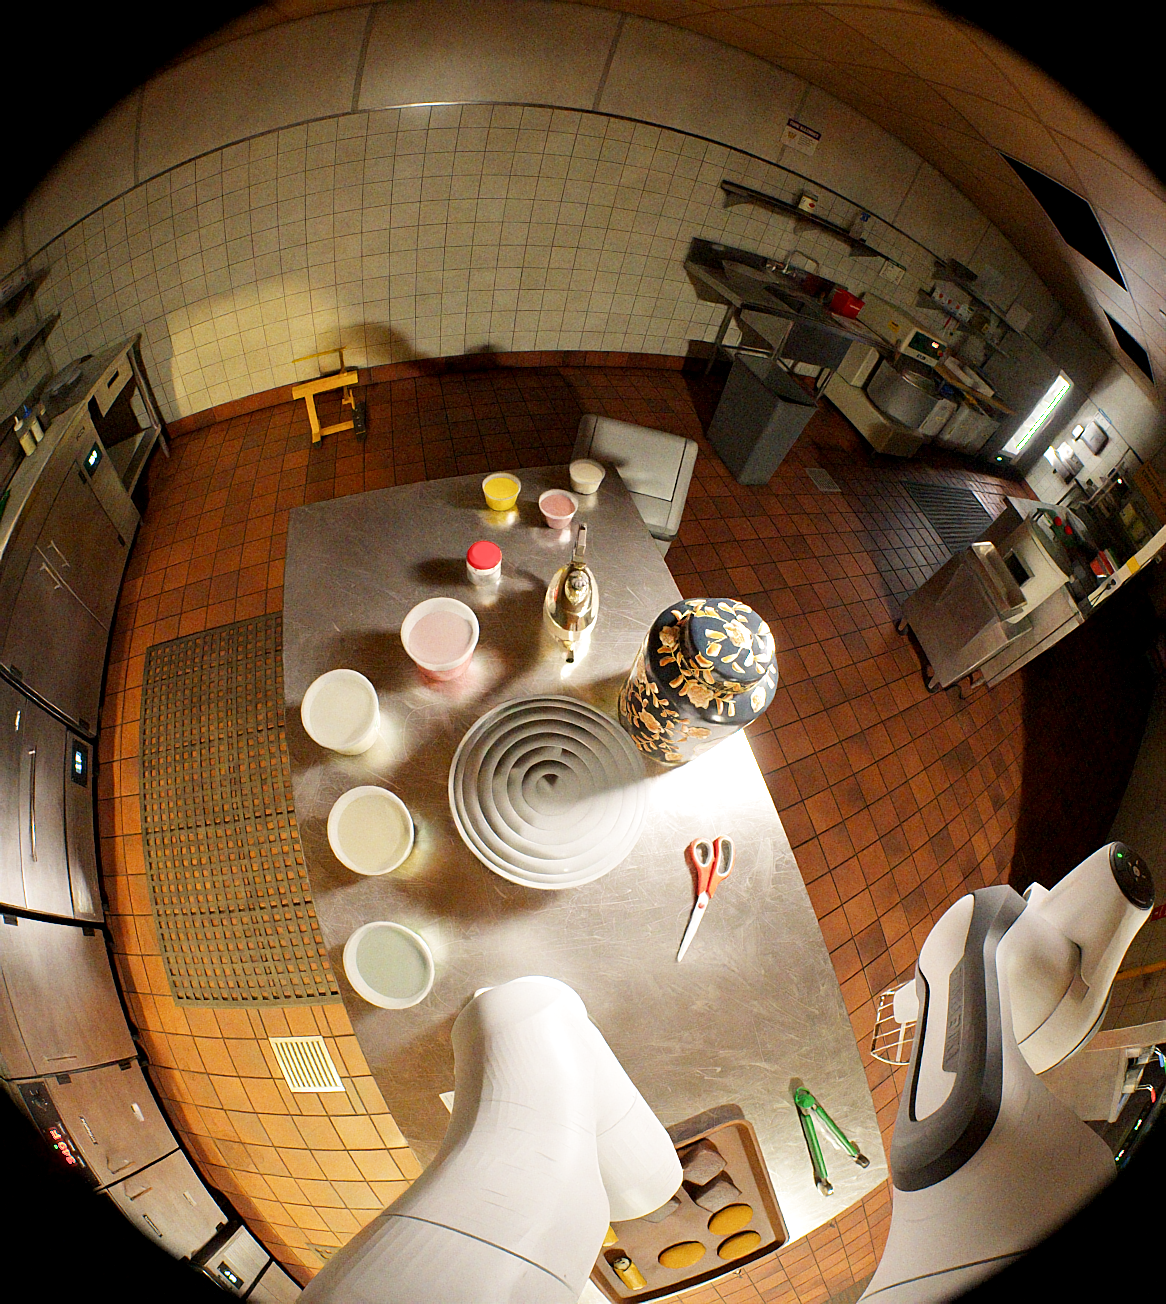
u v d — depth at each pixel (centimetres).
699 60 92.6
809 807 174.4
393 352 235.0
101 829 104.0
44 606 82.2
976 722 217.3
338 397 237.5
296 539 82.0
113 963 80.2
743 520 244.8
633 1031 54.8
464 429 238.1
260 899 117.2
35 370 77.8
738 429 243.8
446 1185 11.5
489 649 79.7
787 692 198.4
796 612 221.2
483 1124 17.3
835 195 184.5
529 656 80.6
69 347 94.9
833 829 171.5
